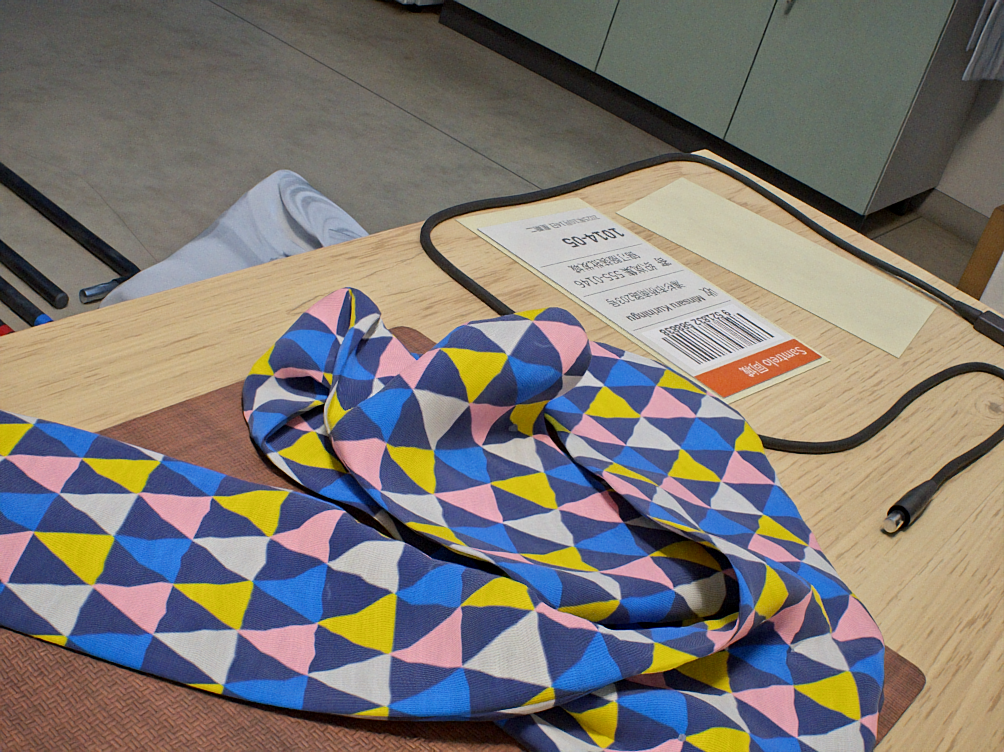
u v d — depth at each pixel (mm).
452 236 550
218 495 358
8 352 393
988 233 2943
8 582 307
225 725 295
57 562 317
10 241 2011
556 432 442
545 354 410
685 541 387
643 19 3184
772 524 431
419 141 2829
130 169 2334
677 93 3182
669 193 664
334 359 411
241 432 391
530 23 3371
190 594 324
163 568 329
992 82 3235
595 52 3284
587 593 343
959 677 395
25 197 2117
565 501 401
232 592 329
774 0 2978
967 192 3346
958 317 644
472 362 400
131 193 2259
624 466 428
